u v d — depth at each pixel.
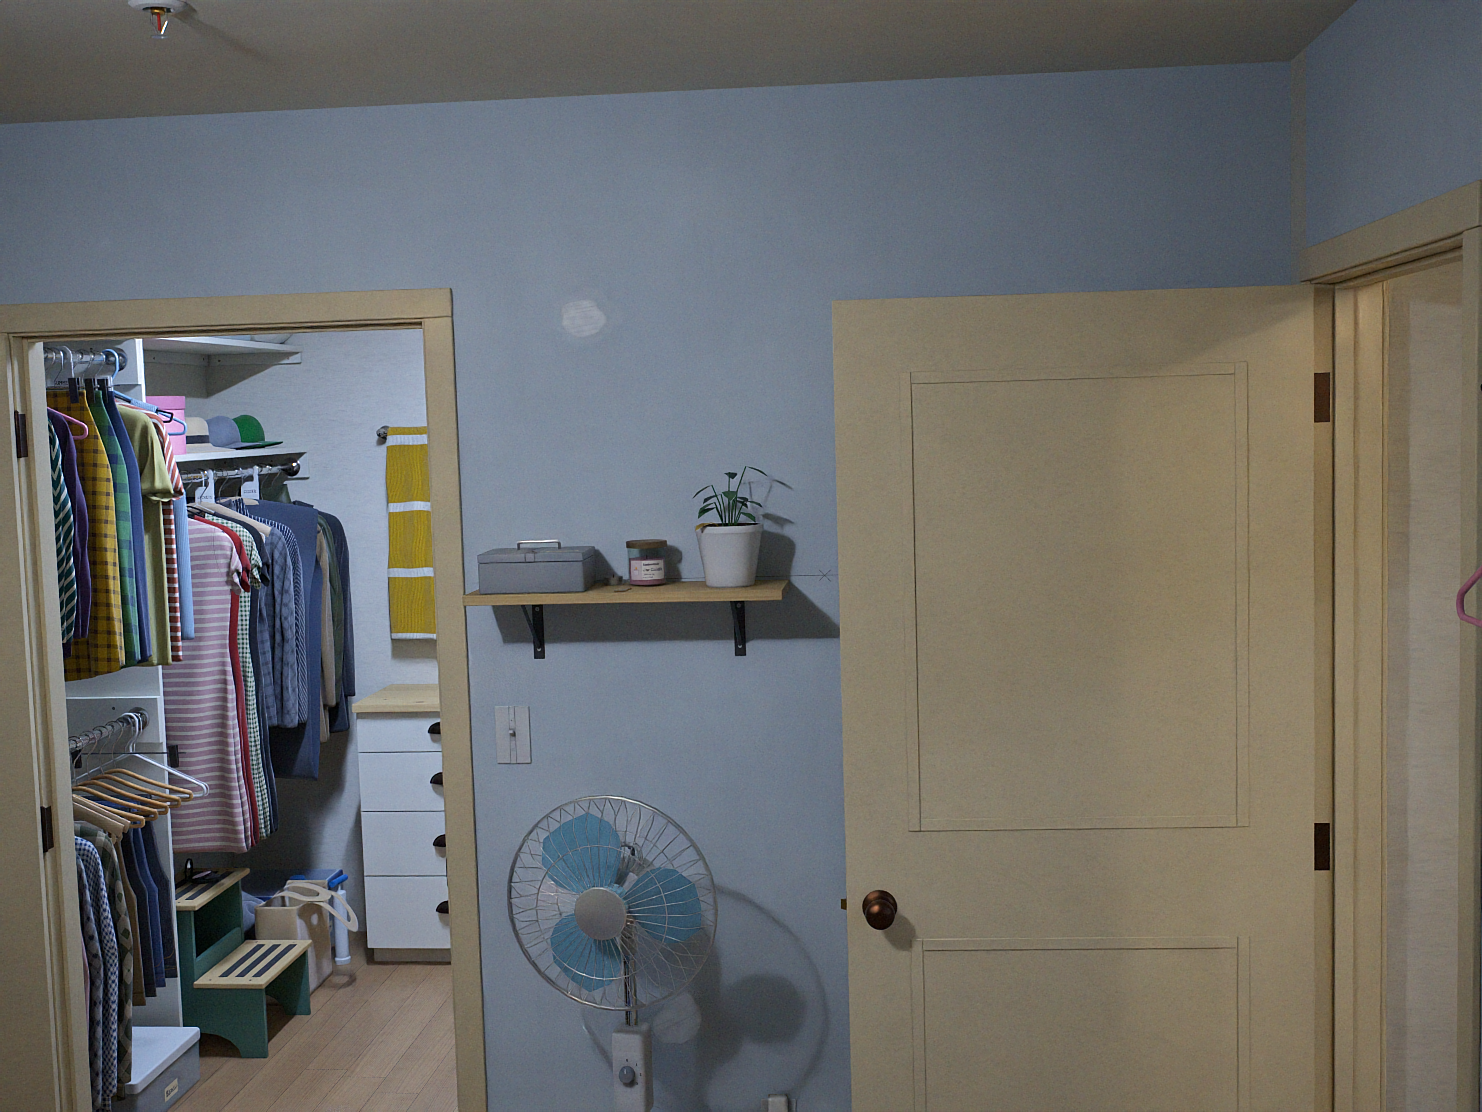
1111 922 3.051
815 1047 3.355
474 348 3.298
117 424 4.248
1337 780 3.032
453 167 3.271
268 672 5.252
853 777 3.057
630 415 3.279
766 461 3.261
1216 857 3.028
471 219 3.276
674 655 3.313
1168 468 2.973
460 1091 3.423
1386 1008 3.118
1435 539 3.035
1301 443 2.955
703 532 3.138
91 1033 3.966
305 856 6.077
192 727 4.876
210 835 4.936
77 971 3.597
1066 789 3.035
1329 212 2.841
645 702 3.327
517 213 3.266
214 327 3.346
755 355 3.245
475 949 3.393
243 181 3.314
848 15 2.638
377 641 5.979
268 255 3.322
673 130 3.223
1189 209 3.142
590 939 3.062
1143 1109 3.077
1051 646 3.014
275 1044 4.995
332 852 6.065
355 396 5.909
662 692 3.322
